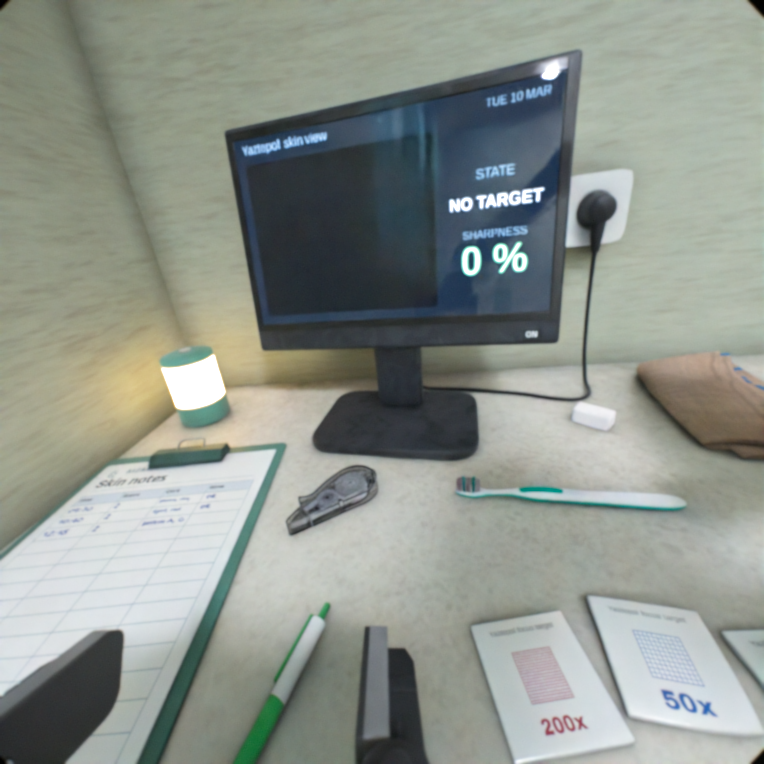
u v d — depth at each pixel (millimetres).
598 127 423
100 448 431
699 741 161
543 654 194
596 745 161
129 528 319
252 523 308
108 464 424
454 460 363
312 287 415
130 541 304
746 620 204
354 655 207
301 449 413
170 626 231
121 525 324
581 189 418
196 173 487
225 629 229
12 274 351
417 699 79
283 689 188
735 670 183
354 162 363
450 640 209
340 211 381
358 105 346
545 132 316
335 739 175
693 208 447
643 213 454
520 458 354
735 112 407
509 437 389
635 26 386
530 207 336
